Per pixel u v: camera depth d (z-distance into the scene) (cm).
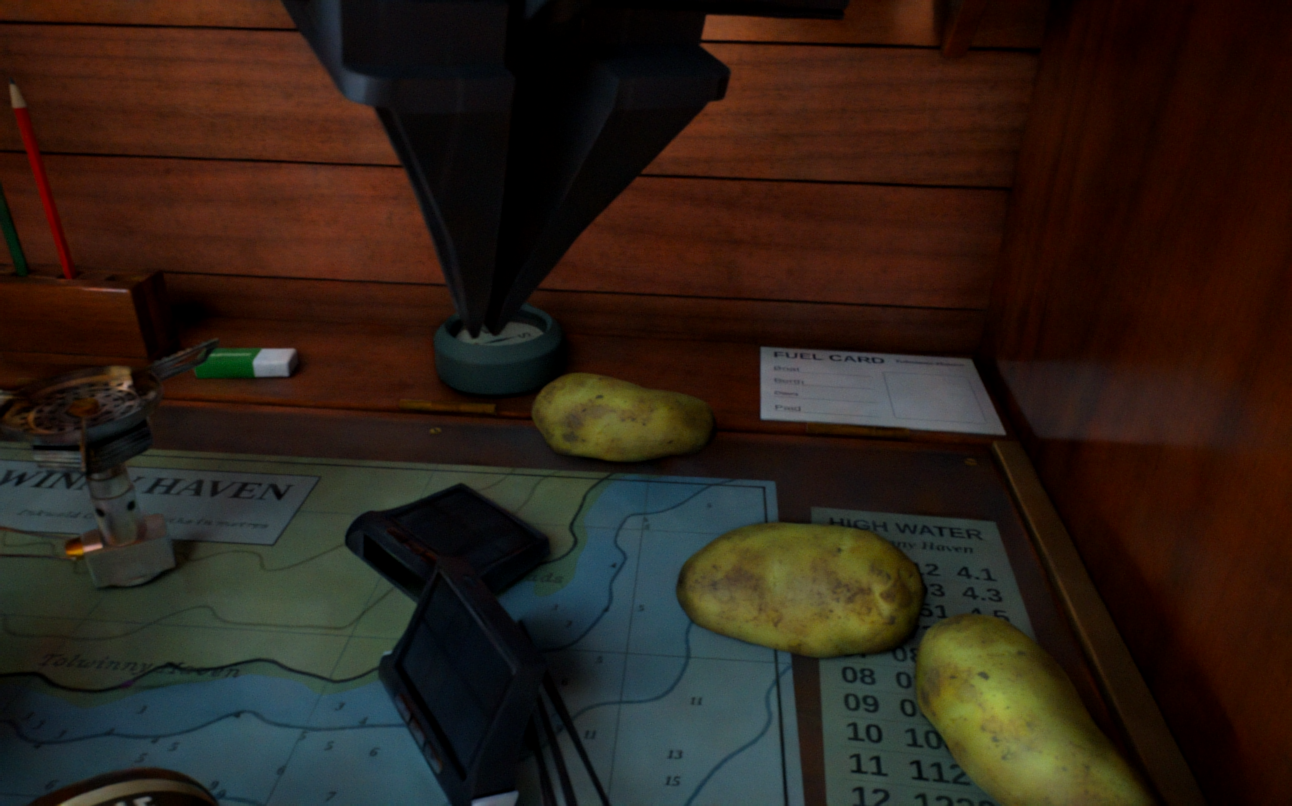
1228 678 33.6
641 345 68.5
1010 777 30.6
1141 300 42.2
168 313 65.5
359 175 66.1
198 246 69.9
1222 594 34.3
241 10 61.5
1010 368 60.3
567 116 19.2
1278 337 31.7
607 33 18.6
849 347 69.2
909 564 39.2
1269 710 31.1
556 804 30.7
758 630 38.7
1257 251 33.3
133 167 67.4
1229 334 34.8
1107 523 44.5
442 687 33.6
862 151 62.2
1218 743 34.0
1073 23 52.6
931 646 35.3
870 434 57.0
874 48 59.1
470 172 17.8
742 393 62.1
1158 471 39.7
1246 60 34.7
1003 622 35.3
